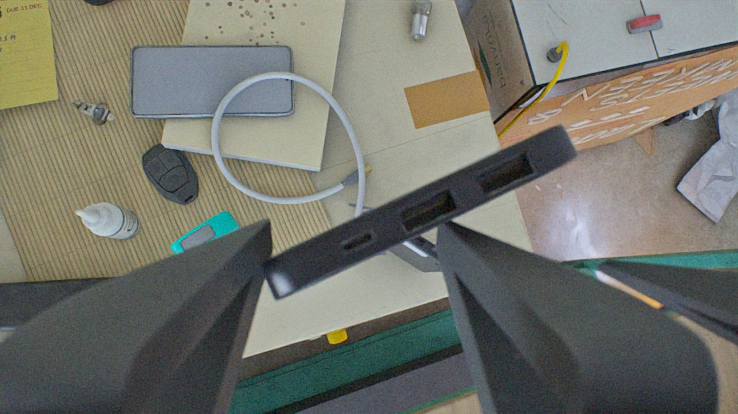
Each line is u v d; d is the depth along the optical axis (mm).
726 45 689
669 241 1454
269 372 1197
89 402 69
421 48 607
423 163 592
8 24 564
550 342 79
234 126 548
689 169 1482
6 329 512
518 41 671
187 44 553
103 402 69
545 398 108
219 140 544
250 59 550
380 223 116
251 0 570
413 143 593
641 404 71
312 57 570
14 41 561
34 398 69
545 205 1433
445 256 138
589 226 1438
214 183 565
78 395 69
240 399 1167
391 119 594
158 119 568
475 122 603
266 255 140
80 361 70
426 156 593
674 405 72
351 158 585
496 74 762
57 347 72
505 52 715
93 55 569
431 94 601
